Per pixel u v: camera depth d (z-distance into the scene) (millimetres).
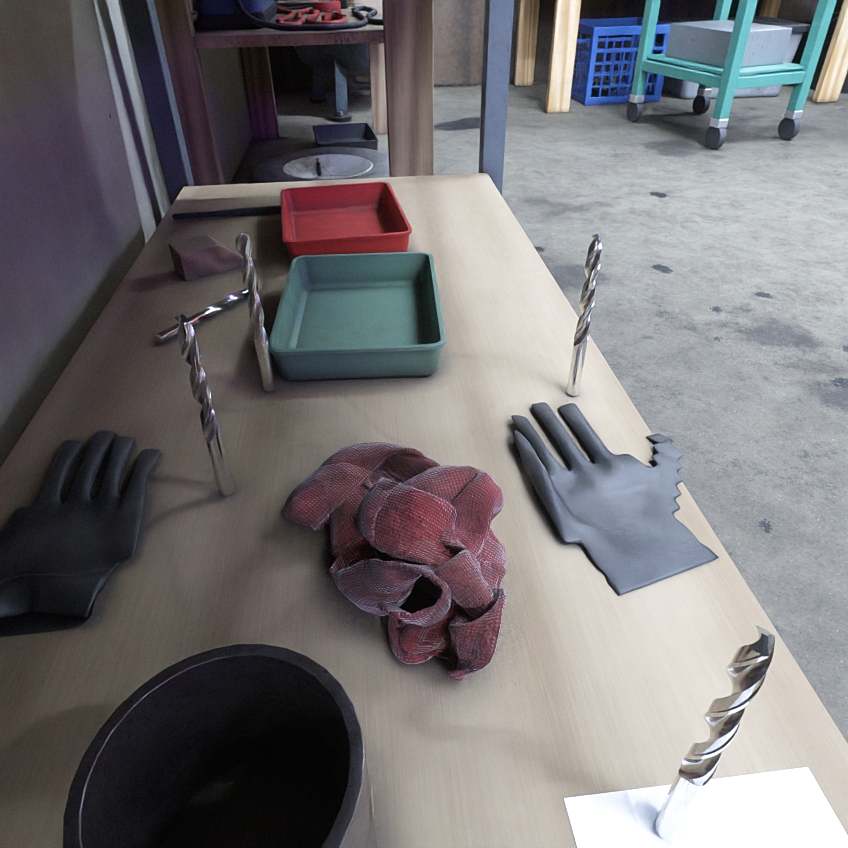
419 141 1270
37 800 318
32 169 729
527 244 888
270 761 331
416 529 389
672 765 326
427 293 753
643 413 939
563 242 1475
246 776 325
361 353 595
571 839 300
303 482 455
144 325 715
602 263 1376
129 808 271
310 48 2422
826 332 1122
